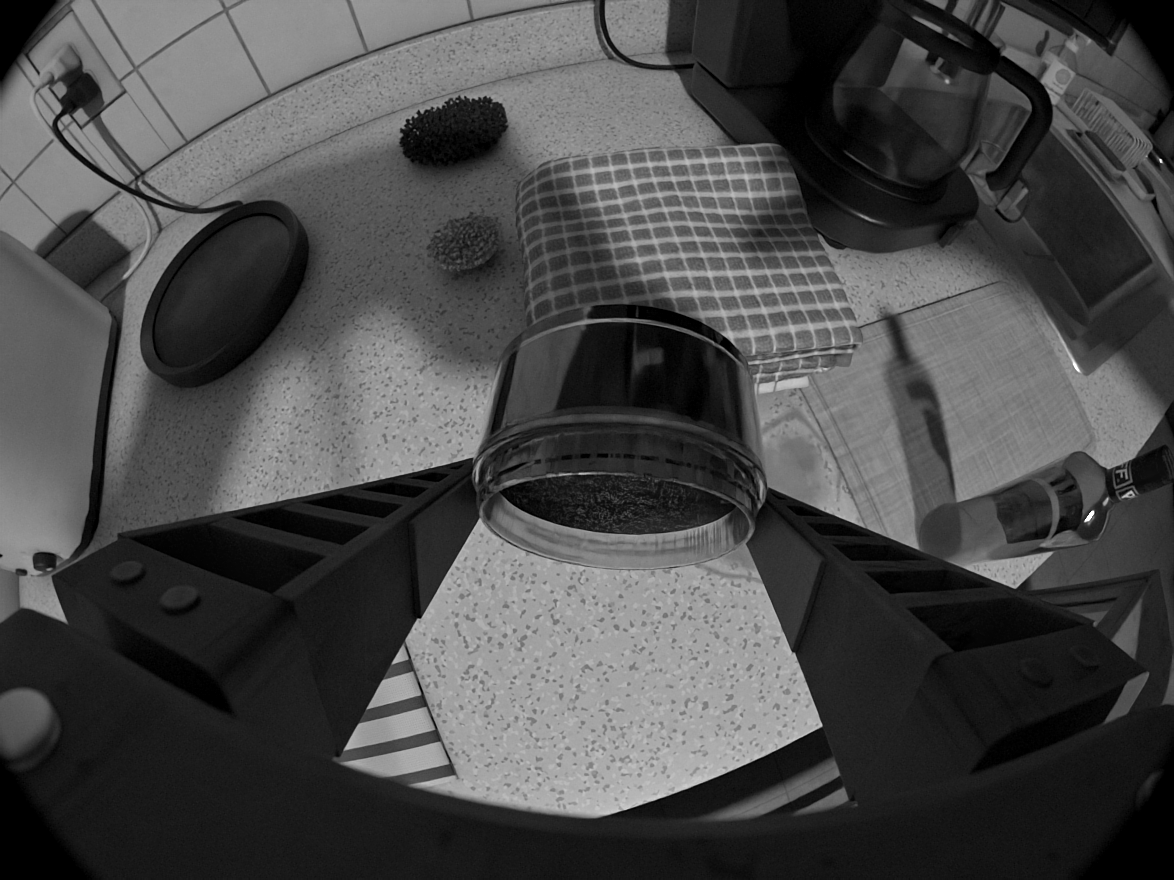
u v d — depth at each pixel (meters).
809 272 0.216
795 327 0.202
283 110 0.329
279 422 0.266
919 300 0.283
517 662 0.213
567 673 0.211
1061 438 0.236
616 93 0.379
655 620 0.219
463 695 0.207
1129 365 0.259
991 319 0.274
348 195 0.342
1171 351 0.264
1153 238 0.342
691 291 0.204
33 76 0.130
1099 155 0.381
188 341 0.277
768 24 0.252
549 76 0.397
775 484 0.240
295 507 0.062
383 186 0.342
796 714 0.196
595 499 0.104
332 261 0.313
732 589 0.222
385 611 0.058
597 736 0.198
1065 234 0.478
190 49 0.229
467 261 0.289
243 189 0.366
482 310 0.288
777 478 0.242
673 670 0.209
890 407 0.251
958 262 0.298
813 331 0.201
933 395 0.253
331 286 0.304
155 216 0.343
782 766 0.887
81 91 0.173
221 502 0.247
